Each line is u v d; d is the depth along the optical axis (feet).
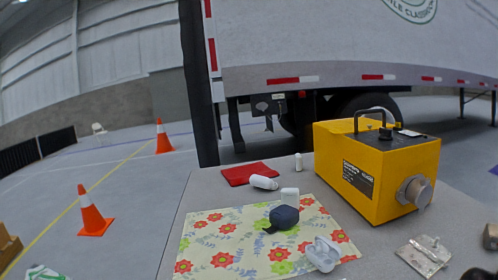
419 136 1.291
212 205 1.920
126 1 30.769
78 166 13.717
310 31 5.583
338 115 6.684
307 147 7.348
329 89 8.457
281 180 2.268
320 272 1.015
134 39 32.799
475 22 5.831
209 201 1.999
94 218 5.503
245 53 5.586
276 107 6.016
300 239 1.321
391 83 6.164
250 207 1.812
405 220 1.235
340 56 5.829
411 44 5.908
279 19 5.431
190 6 5.112
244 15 5.322
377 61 5.946
